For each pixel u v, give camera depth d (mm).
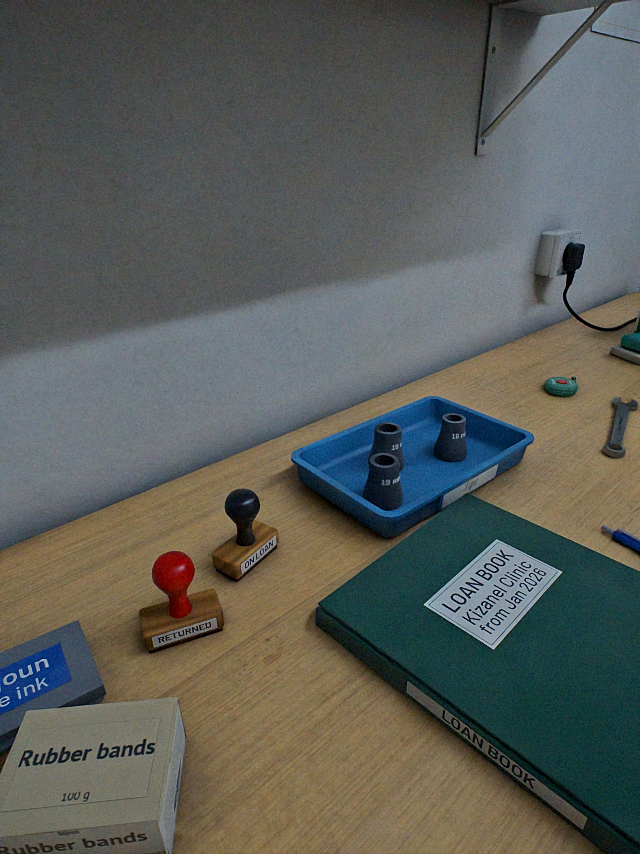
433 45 678
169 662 402
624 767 309
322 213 653
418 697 364
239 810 312
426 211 775
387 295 781
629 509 562
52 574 486
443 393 827
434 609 415
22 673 374
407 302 817
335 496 559
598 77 952
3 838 266
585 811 292
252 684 385
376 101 649
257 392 682
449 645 386
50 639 400
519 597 425
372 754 340
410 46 655
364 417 758
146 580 478
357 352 781
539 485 603
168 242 539
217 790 322
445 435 632
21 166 436
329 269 691
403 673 370
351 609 416
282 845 296
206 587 470
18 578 482
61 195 462
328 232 669
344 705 370
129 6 448
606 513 557
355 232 699
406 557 468
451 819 307
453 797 317
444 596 427
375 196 700
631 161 1147
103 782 287
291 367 706
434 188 770
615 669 367
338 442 637
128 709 324
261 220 601
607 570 451
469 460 643
